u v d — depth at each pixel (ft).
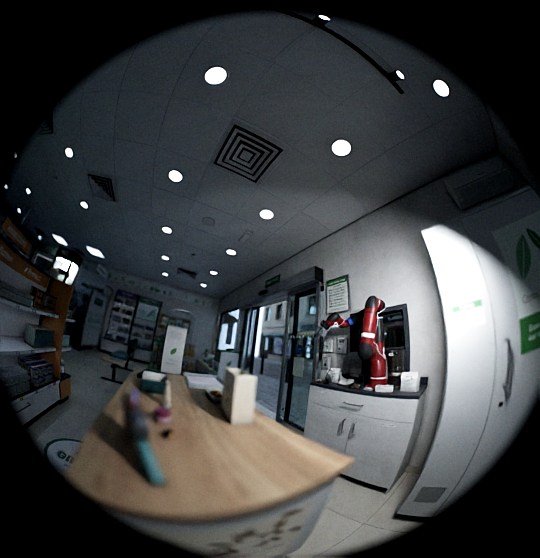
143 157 3.785
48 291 2.453
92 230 7.539
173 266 12.809
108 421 0.789
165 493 0.310
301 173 4.784
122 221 7.114
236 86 2.032
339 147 3.609
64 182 3.108
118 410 1.087
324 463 0.919
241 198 6.088
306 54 1.017
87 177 3.606
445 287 1.854
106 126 1.941
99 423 0.669
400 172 3.775
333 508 1.111
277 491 0.566
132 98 1.461
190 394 2.547
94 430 0.532
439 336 2.926
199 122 3.005
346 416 3.189
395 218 4.864
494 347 0.873
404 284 4.226
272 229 7.824
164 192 5.601
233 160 4.425
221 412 2.053
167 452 0.787
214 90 2.071
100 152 2.824
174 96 1.971
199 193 5.815
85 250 10.308
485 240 1.228
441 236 2.003
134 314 14.495
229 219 7.328
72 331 8.343
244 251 9.951
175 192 5.665
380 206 5.442
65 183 3.202
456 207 2.832
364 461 2.119
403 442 1.766
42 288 2.105
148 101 1.823
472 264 1.458
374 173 4.171
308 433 3.788
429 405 2.385
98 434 0.522
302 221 7.084
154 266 13.091
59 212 4.848
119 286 14.265
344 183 4.867
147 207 6.341
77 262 6.484
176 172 4.701
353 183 4.780
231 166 4.637
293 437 1.491
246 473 0.769
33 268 1.545
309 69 1.465
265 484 0.646
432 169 3.109
